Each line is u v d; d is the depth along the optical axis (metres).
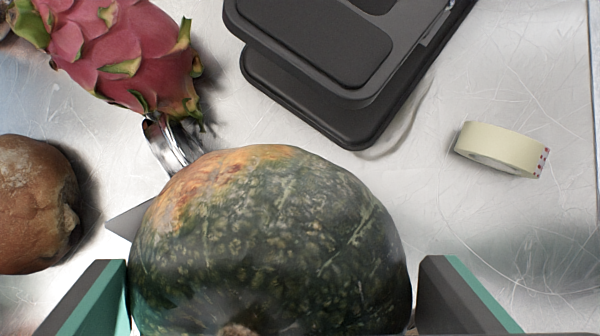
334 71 0.300
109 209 0.449
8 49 0.458
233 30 0.309
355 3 0.409
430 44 0.403
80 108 0.452
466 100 0.420
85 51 0.361
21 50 0.457
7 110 0.458
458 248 0.421
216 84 0.440
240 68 0.428
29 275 0.456
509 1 0.417
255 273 0.127
